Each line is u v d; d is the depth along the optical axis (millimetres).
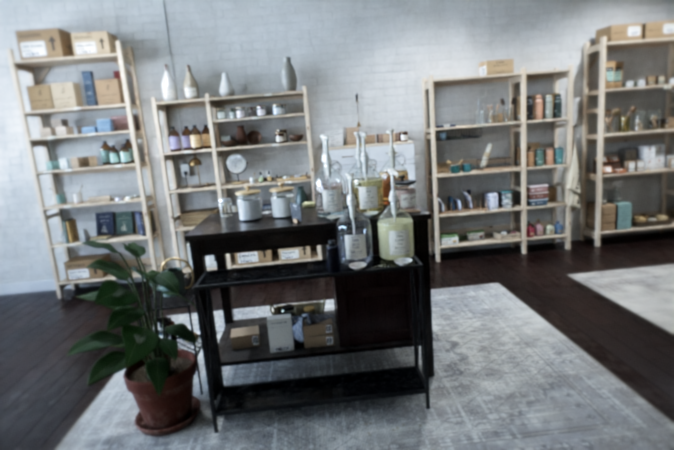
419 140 4574
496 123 4280
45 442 2200
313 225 2271
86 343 2000
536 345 2732
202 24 4241
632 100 4641
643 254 4235
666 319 2926
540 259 4329
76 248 4545
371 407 2261
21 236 4488
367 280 2406
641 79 4606
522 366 2518
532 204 4471
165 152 4232
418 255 2354
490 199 4450
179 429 2189
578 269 3978
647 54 4564
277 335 2442
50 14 4142
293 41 4322
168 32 4235
